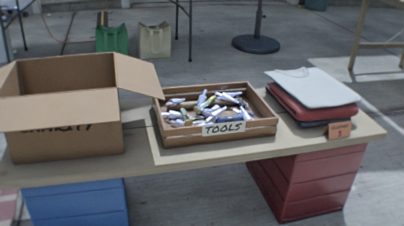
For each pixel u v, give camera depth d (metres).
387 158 1.814
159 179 1.626
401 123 2.154
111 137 1.050
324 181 1.325
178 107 1.306
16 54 3.000
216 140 1.160
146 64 1.240
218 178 1.648
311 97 1.257
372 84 2.681
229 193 1.559
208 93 1.399
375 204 1.502
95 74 1.242
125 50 2.854
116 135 1.051
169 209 1.460
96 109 0.888
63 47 3.181
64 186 1.027
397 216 1.432
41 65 1.171
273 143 1.174
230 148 1.141
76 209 1.086
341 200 1.427
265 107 1.258
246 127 1.161
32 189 1.003
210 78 2.638
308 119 1.221
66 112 0.870
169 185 1.592
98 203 1.095
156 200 1.504
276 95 1.393
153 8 4.561
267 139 1.194
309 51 3.288
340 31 4.003
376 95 2.506
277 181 1.385
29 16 4.197
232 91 1.423
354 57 2.854
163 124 1.113
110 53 1.217
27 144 0.988
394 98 2.477
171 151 1.116
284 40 3.548
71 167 1.022
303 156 1.219
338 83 1.383
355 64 3.054
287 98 1.304
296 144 1.172
